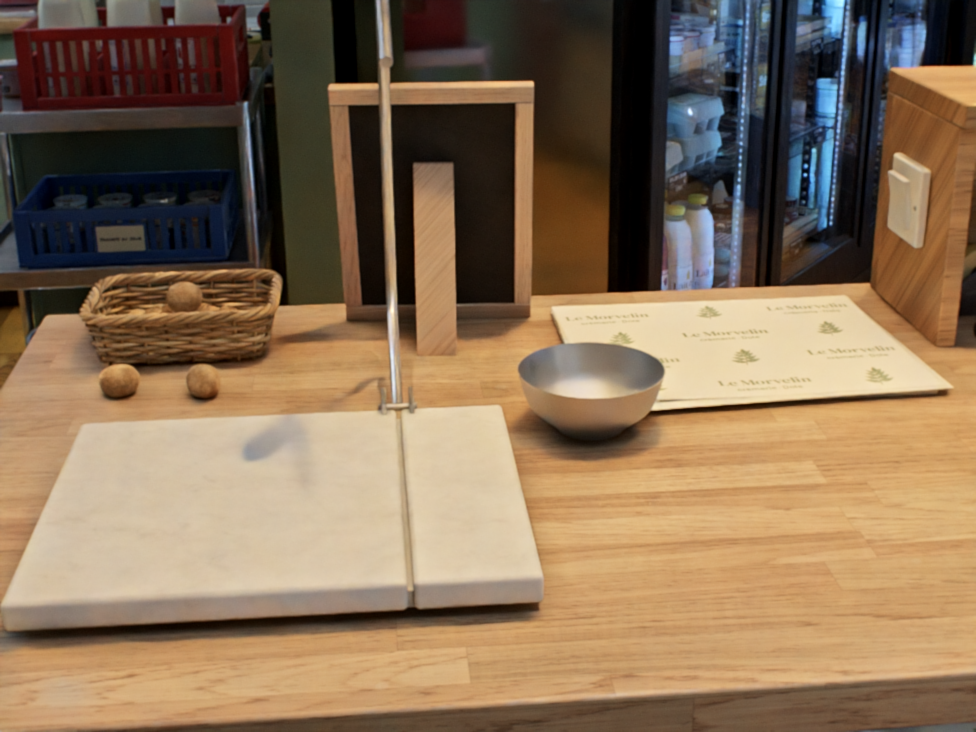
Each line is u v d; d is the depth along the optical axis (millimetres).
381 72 1192
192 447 1142
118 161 3022
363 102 1368
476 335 1470
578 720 869
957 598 967
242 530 1008
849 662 896
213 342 1382
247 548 983
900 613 950
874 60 3600
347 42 4697
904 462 1172
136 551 980
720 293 1591
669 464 1173
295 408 1293
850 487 1129
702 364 1360
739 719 880
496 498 1051
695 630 934
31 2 4243
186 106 2614
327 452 1131
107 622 926
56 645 923
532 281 2844
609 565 1016
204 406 1299
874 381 1317
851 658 900
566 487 1135
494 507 1038
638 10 2563
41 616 920
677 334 1442
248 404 1303
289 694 870
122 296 1484
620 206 2686
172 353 1391
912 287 1479
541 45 2659
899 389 1299
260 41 3385
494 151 1406
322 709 855
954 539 1046
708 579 996
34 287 2659
